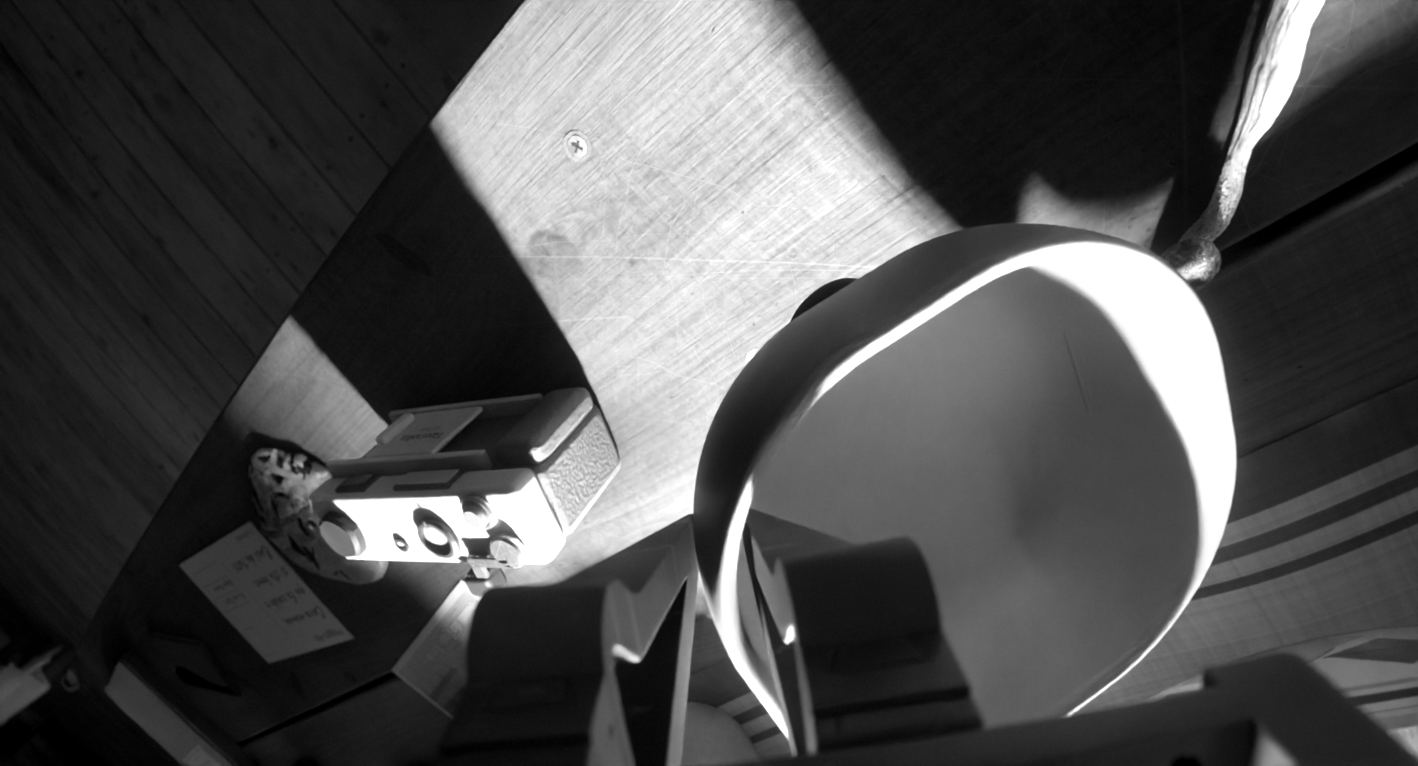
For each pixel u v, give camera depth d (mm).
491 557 283
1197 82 193
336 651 525
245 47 1239
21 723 4610
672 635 148
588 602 104
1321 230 199
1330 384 218
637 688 139
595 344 307
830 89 228
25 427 2326
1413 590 237
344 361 365
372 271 329
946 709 85
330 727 602
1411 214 188
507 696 98
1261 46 180
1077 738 78
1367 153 186
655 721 133
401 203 305
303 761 650
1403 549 231
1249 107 188
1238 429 235
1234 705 78
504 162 280
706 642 375
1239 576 258
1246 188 201
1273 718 74
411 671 495
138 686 710
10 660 3840
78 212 1636
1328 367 215
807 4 219
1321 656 201
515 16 250
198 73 1304
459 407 341
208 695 682
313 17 1165
